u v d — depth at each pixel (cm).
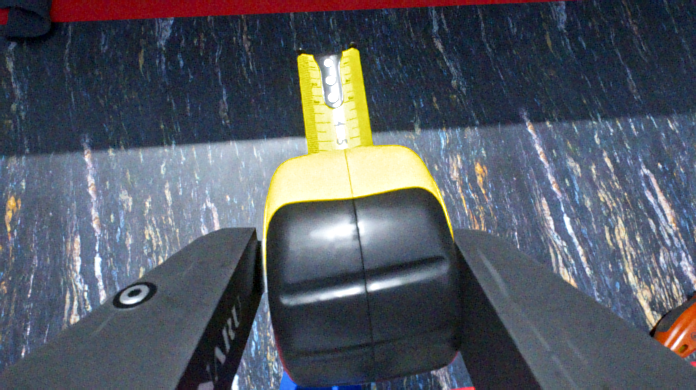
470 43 33.4
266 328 26.4
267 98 30.9
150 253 27.2
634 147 31.7
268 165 29.4
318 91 15.9
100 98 30.0
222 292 6.9
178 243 27.5
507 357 6.0
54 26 31.3
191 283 7.1
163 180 28.6
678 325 26.1
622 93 33.0
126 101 30.1
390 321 7.1
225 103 30.5
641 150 31.7
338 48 32.4
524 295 6.9
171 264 7.8
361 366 7.6
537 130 31.6
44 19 30.8
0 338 25.2
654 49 34.4
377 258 7.1
